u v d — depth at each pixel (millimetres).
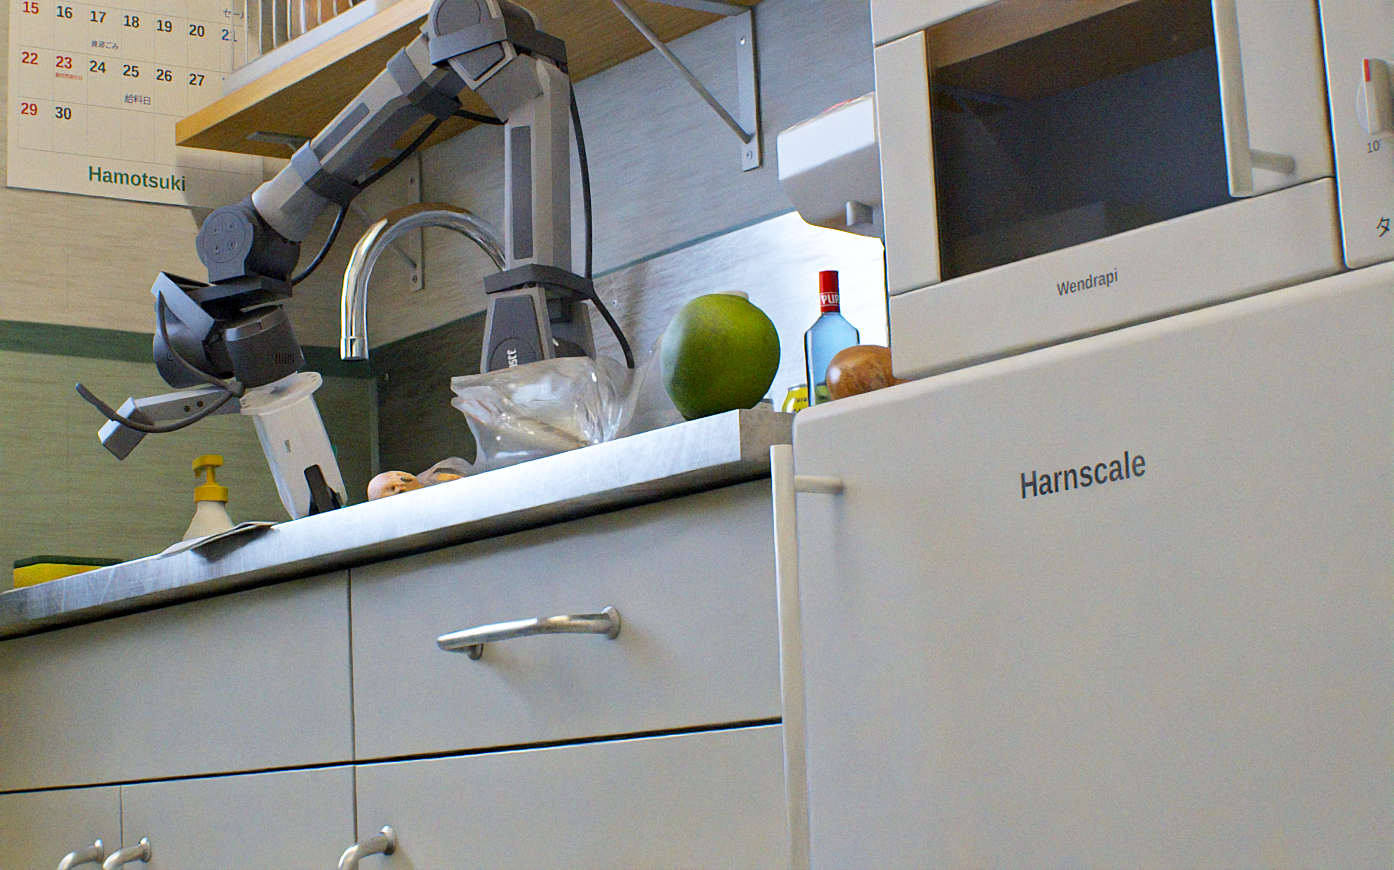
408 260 2965
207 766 2198
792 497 1499
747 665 1632
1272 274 1365
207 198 2965
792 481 1501
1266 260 1369
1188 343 1313
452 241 2921
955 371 1459
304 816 2061
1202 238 1405
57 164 2871
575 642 1781
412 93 2232
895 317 1595
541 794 1802
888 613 1482
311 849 2049
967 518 1435
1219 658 1281
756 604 1629
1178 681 1302
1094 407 1363
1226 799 1270
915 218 1586
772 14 2491
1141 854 1313
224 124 2847
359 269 2537
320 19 2709
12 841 2519
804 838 1466
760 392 1620
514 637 1767
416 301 2974
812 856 1521
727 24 2547
